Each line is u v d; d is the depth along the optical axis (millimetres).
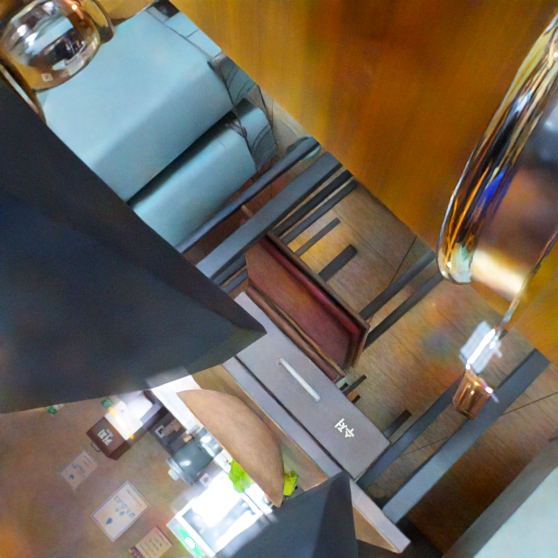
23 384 93
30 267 69
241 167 2195
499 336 109
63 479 6619
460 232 102
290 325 2211
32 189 62
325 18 256
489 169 94
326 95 297
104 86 1877
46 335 83
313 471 1552
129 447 6582
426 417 2591
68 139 1815
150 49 1912
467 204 98
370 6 231
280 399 1474
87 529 6514
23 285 71
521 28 188
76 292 77
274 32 293
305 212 2100
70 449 6690
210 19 331
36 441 6701
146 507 6567
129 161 1865
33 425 6738
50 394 100
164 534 6518
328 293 1656
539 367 1536
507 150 92
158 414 6440
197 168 2083
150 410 6319
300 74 301
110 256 73
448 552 2224
